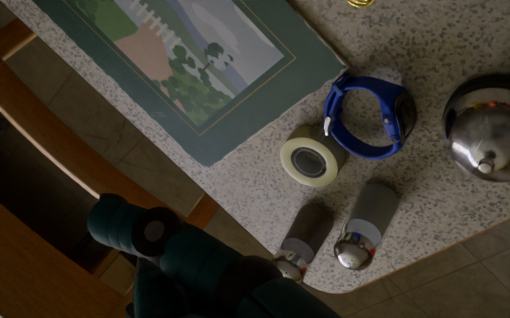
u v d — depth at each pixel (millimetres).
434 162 592
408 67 548
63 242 2384
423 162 597
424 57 537
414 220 641
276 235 735
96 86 714
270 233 737
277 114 628
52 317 887
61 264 922
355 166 632
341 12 544
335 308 1977
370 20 537
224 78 629
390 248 676
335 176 623
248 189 711
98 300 916
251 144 671
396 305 1861
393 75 558
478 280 1682
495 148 499
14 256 903
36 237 924
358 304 1924
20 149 2160
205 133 681
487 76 518
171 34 624
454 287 1730
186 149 707
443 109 558
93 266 2101
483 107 501
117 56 669
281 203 702
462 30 511
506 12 489
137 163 1961
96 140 1976
